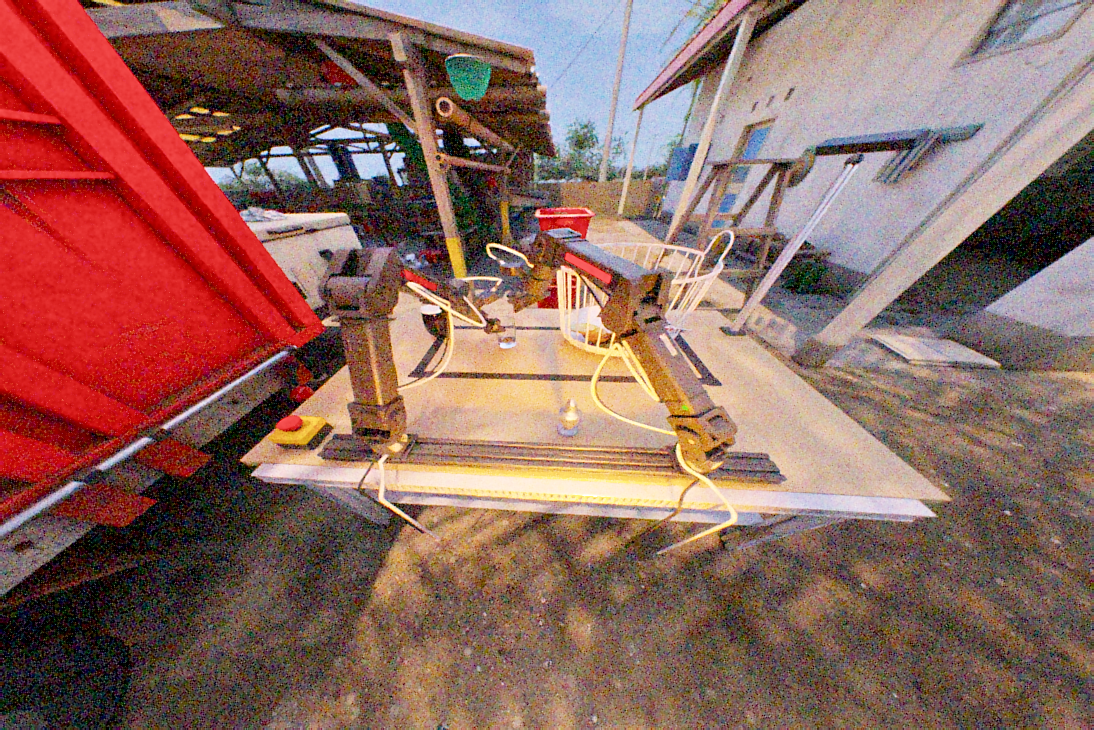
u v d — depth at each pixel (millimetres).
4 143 404
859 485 474
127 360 534
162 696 687
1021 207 3810
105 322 505
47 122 419
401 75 2651
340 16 1470
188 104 3757
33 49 399
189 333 623
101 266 497
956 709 642
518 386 723
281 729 641
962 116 1961
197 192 588
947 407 1451
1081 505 1019
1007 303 1718
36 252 434
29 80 398
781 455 528
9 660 510
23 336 428
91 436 497
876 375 1692
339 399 696
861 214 2580
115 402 493
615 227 6928
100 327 500
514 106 2845
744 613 791
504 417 630
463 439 546
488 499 890
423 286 516
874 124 2516
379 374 426
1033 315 1622
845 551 913
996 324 1748
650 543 947
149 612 824
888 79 2427
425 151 1867
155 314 568
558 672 704
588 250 464
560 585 855
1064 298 1526
